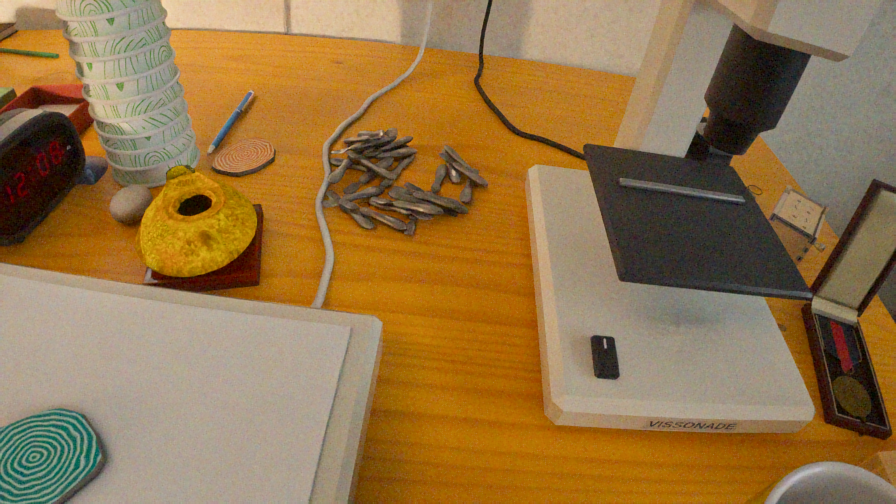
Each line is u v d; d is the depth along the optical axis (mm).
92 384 205
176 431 196
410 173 428
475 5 641
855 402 278
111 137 340
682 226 269
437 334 301
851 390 285
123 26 293
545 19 648
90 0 271
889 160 744
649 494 235
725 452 255
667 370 258
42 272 253
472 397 271
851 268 320
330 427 210
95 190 369
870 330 339
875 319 349
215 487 181
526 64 655
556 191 375
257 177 402
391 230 369
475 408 266
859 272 319
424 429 253
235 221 302
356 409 219
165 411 202
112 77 309
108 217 347
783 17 174
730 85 217
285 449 198
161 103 346
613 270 314
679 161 326
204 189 313
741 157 528
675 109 310
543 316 288
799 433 266
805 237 351
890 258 307
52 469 169
